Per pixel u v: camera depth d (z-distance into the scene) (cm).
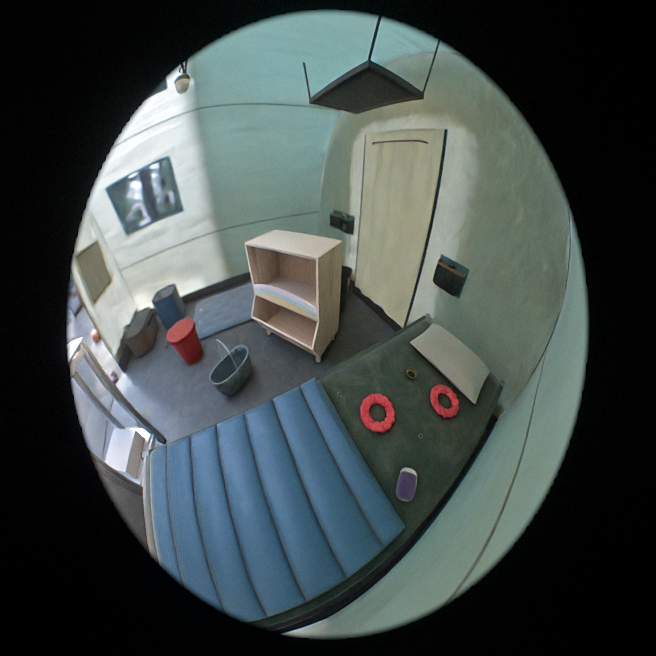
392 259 151.4
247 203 185.5
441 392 75.3
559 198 32.2
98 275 91.9
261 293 136.4
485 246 79.3
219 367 118.7
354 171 158.0
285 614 22.5
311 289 144.6
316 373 137.4
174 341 115.8
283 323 162.5
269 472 50.4
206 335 161.4
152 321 155.3
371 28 43.0
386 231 145.7
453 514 45.6
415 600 19.0
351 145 147.7
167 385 118.8
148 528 28.6
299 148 166.6
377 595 33.0
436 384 80.6
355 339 164.2
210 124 102.8
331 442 58.6
